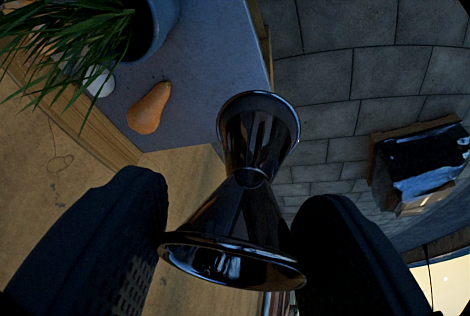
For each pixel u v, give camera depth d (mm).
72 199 291
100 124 354
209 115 325
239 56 222
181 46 219
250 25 184
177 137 396
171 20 155
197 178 787
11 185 175
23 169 200
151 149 458
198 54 228
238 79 253
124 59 161
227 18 181
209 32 199
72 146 302
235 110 95
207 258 65
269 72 404
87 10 85
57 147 269
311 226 54
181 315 536
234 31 194
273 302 2644
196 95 291
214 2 166
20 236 174
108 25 84
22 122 198
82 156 324
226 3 165
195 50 223
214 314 758
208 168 892
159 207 53
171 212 599
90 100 327
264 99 92
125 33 139
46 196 238
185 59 236
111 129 384
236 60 228
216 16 180
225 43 209
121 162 408
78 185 309
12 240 157
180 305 546
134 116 275
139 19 128
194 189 755
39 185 227
